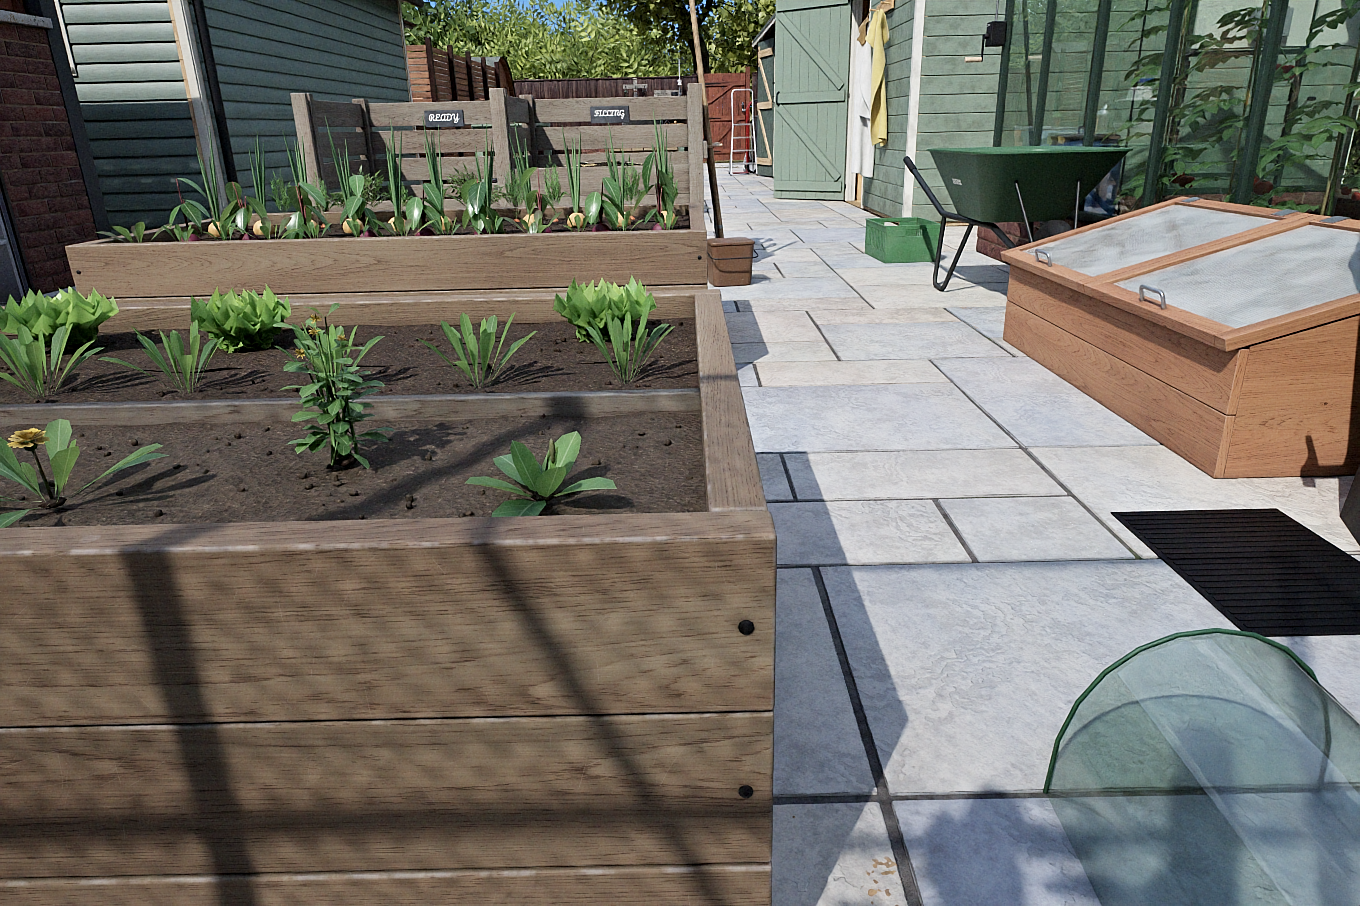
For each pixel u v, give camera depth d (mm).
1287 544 1541
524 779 682
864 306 3680
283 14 7243
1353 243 2028
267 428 986
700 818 697
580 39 41182
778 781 1020
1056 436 2110
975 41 6051
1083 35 6040
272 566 614
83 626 631
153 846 704
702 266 2471
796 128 8872
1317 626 1295
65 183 4650
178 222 6250
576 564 615
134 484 846
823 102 8632
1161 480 1840
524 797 688
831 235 6094
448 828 699
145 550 611
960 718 1121
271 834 700
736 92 18912
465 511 761
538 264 2467
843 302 3773
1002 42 4694
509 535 617
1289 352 1745
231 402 1007
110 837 701
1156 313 1981
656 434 943
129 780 681
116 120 6020
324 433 850
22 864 710
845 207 8146
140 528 642
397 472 847
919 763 1044
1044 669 1217
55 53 4590
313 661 642
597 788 686
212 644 636
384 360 1270
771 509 1747
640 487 799
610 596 624
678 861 712
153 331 1507
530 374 1186
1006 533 1622
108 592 621
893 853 916
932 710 1137
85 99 5962
